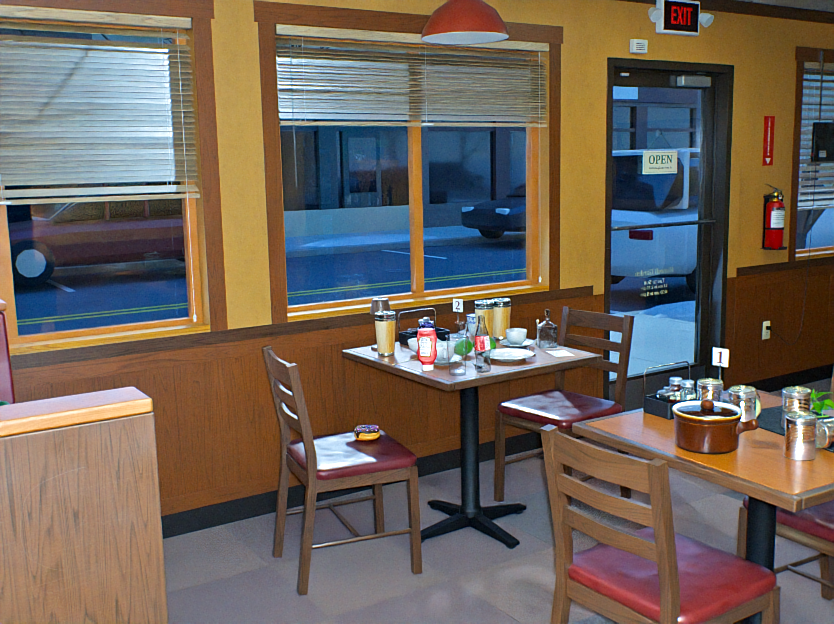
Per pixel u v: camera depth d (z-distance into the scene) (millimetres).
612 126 4878
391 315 3638
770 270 5771
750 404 2563
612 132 4884
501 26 3417
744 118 5464
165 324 3763
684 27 5027
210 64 3643
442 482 4379
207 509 3868
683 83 5192
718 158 5458
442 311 4413
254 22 3726
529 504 4074
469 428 3729
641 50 4886
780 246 5610
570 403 4007
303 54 3873
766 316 5814
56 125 3366
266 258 3882
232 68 3699
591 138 4812
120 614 1805
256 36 3738
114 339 3572
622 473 2128
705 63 5216
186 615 3126
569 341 4237
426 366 3399
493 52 4452
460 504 4091
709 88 5388
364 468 3258
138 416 1776
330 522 3916
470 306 4503
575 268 4862
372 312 3768
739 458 2337
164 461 3744
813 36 5729
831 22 5804
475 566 3459
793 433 2305
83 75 3421
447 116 4340
